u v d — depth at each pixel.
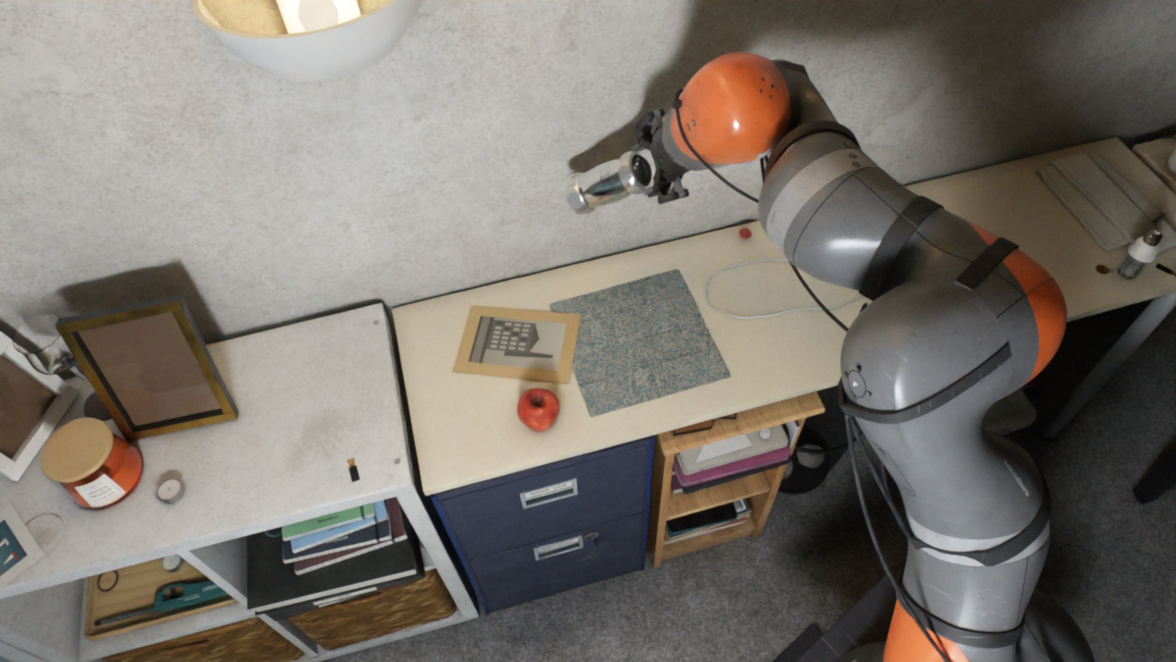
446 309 1.515
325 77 1.007
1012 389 0.708
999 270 0.710
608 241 1.554
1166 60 1.565
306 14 0.970
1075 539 1.916
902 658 0.838
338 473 1.276
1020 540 0.740
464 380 1.417
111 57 1.008
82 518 1.250
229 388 1.385
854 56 1.343
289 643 1.717
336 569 1.443
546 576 1.778
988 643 0.772
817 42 1.299
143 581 1.555
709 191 1.517
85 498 1.228
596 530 1.639
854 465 0.752
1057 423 2.010
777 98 0.908
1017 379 0.697
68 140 1.082
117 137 1.099
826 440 2.086
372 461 1.286
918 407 0.682
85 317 1.182
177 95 1.074
